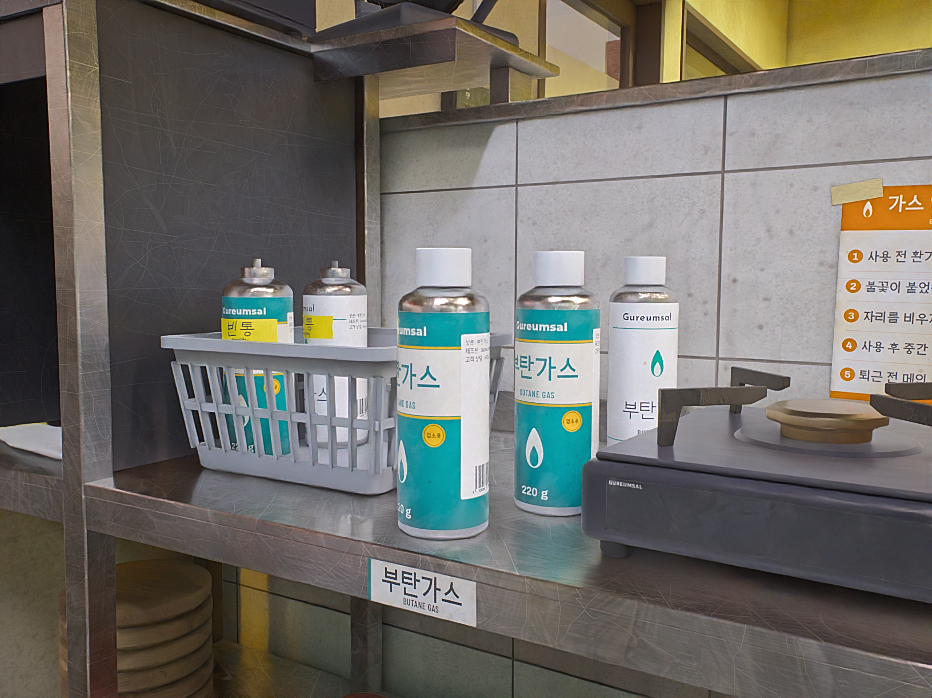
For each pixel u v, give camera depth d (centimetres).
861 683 43.4
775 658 45.6
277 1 95.3
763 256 89.1
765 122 88.1
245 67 93.1
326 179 104.9
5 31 79.3
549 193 101.6
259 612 133.0
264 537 65.5
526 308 66.4
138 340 83.0
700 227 92.3
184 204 86.9
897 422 68.9
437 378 59.3
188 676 100.0
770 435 61.2
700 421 68.8
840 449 56.4
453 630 113.5
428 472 60.0
